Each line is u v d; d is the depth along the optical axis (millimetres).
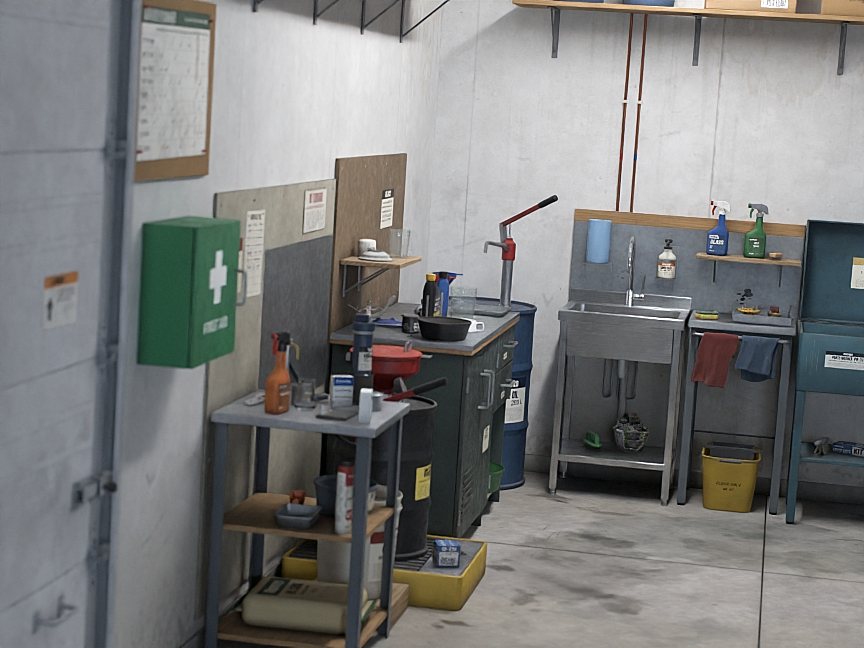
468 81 9089
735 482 8554
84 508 4645
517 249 9132
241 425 6133
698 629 6578
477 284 9191
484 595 6854
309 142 6744
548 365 9165
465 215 9165
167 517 5478
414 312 8129
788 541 8054
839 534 8256
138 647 5316
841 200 8798
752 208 8749
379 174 7871
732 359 8983
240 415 5735
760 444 9001
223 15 5601
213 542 5806
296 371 6787
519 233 9122
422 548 6879
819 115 8775
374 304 7994
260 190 6119
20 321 4143
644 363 9070
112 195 4643
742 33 8804
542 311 9142
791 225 8837
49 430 4368
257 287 6180
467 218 9165
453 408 7178
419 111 8712
